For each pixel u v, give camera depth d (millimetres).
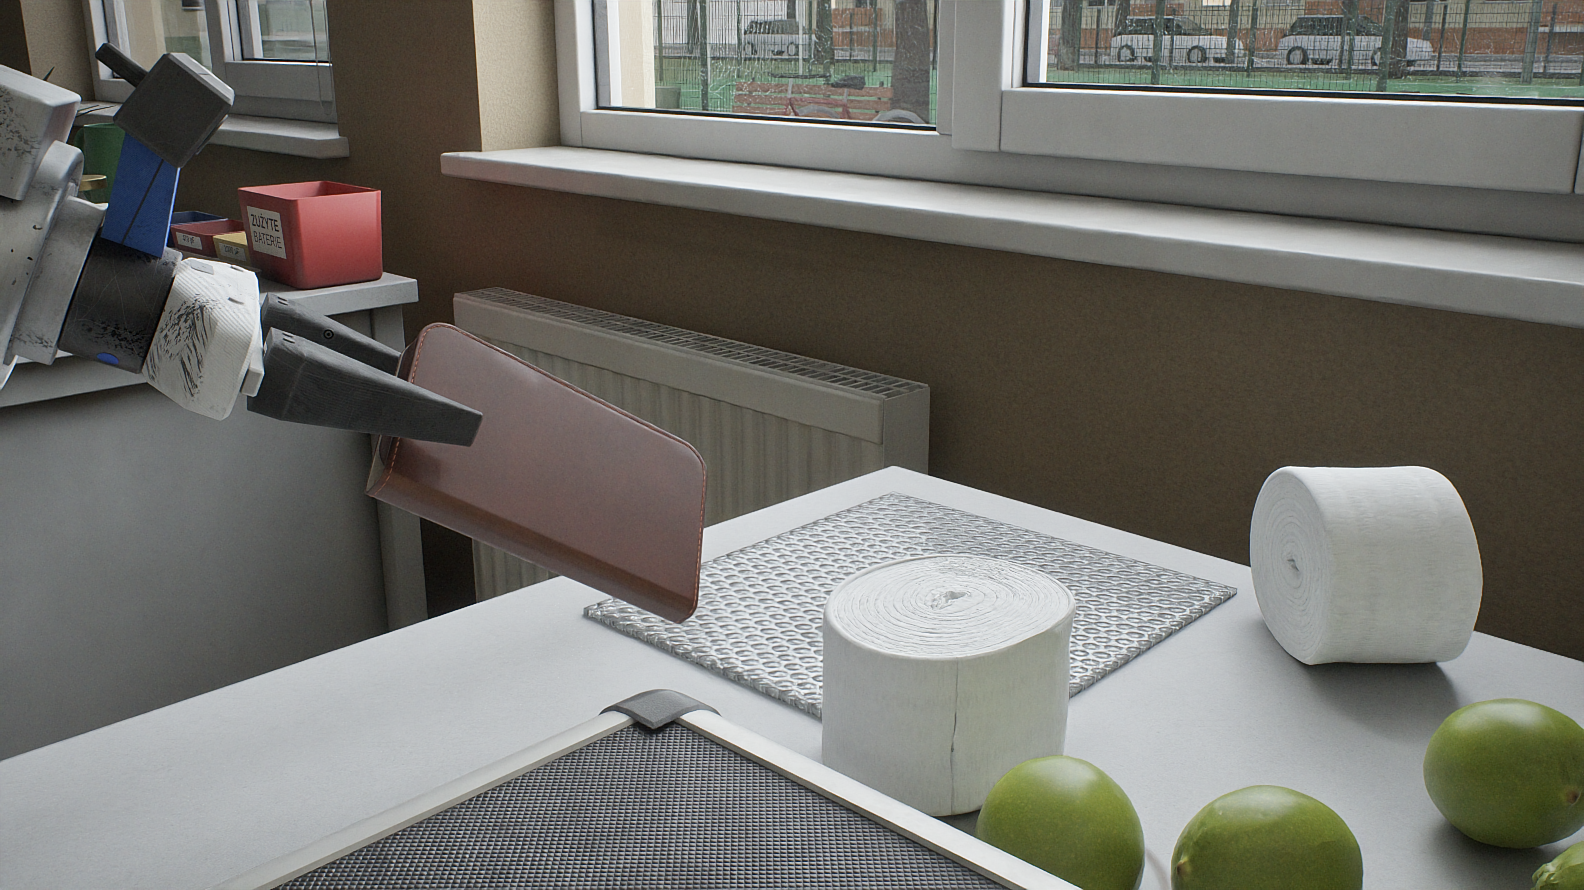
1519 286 920
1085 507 1269
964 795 583
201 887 545
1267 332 1107
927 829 312
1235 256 1060
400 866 302
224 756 643
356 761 638
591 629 775
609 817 320
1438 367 1017
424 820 319
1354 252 1017
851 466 1336
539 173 1689
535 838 312
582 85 1887
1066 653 608
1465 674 715
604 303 1731
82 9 3120
